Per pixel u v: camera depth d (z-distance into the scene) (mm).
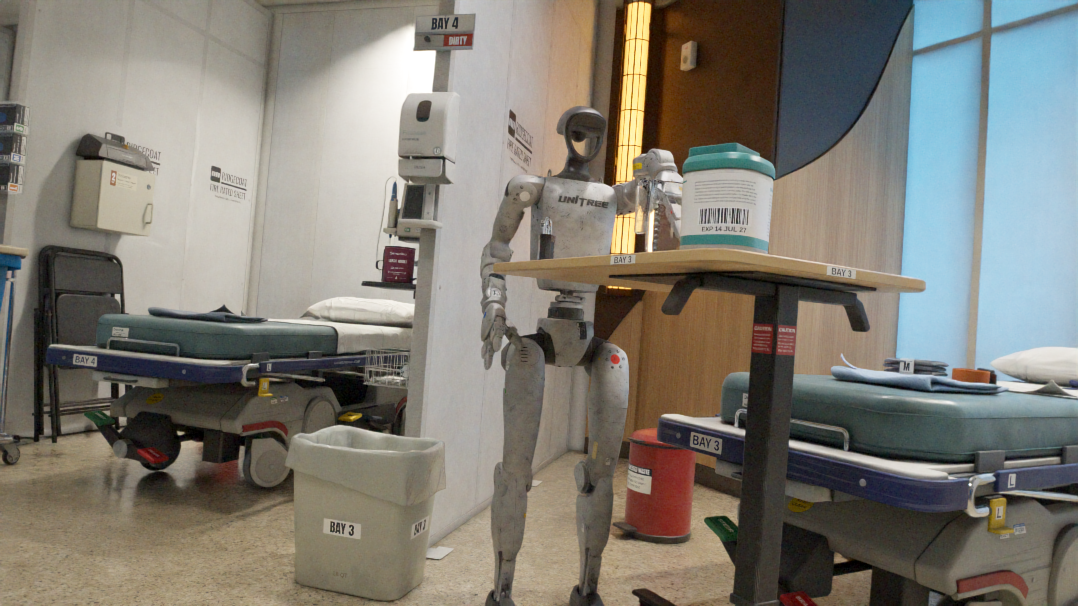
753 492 1249
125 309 3979
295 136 4944
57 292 3513
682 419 1882
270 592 1884
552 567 2260
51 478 2795
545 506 3009
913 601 1846
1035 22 3342
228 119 4677
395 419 3951
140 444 2678
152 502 2600
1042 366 2517
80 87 3597
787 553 1759
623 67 4339
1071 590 1717
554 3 3409
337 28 4896
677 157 4084
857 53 3678
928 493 1301
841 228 3619
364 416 3555
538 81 3244
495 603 1821
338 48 4887
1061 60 3233
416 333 2257
